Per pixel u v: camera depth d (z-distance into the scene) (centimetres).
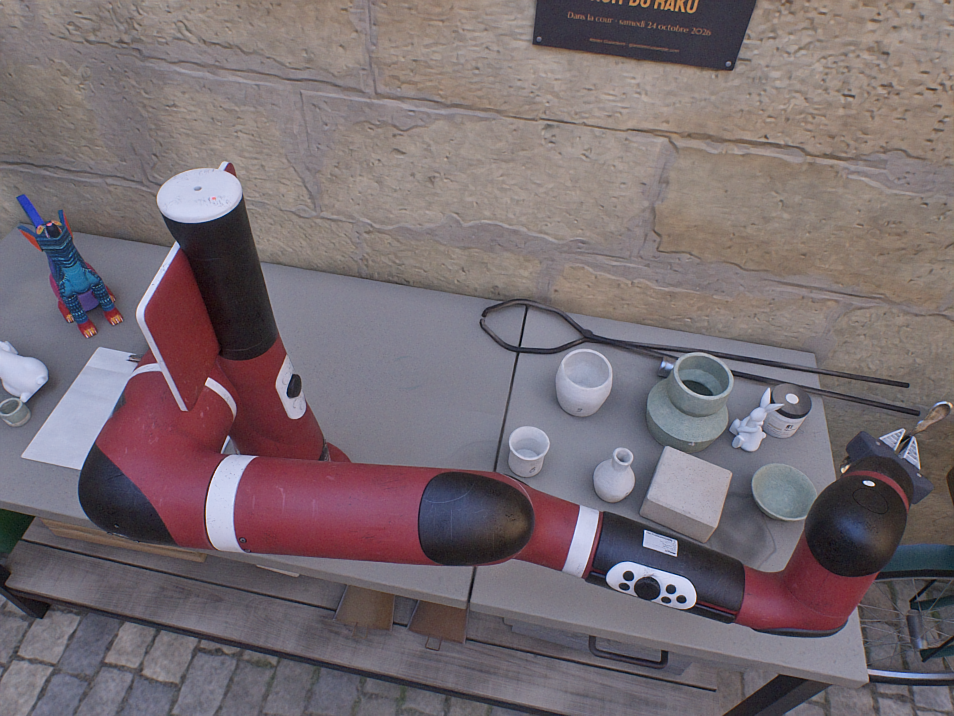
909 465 88.7
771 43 95.7
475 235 133.2
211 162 132.3
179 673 174.4
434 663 157.1
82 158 137.9
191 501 71.3
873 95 98.2
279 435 93.5
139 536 73.6
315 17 105.9
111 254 150.0
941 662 182.4
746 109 103.6
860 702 175.1
